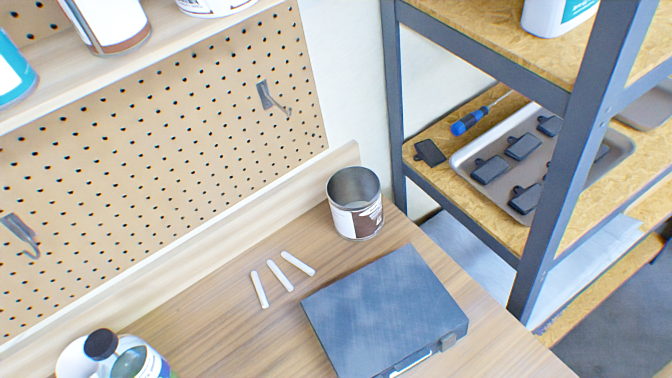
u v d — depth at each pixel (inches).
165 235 31.43
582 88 21.31
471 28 25.61
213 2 19.21
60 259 27.76
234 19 20.03
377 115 38.49
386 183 45.37
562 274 47.90
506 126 40.79
